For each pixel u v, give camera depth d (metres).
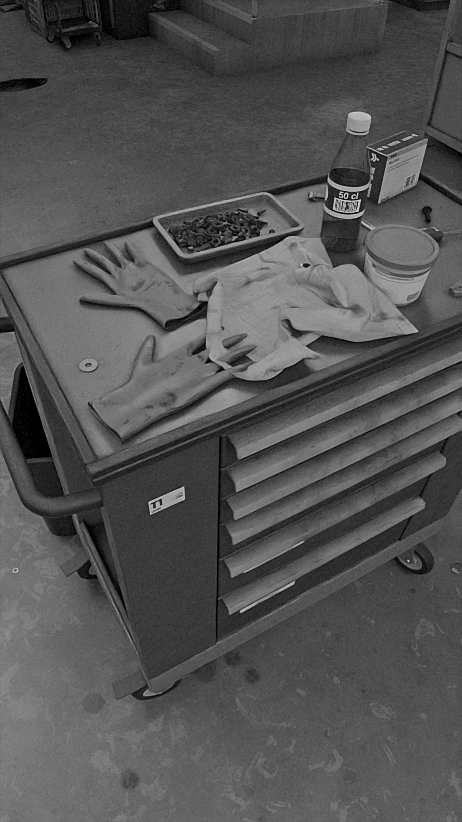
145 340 0.785
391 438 0.931
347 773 1.281
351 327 0.804
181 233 0.958
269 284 0.876
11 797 1.231
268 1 4.376
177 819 1.215
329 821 1.218
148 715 1.355
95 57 4.408
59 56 4.419
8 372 2.099
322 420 0.779
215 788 1.257
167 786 1.257
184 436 0.681
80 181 3.057
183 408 0.718
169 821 1.212
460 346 0.864
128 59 4.384
